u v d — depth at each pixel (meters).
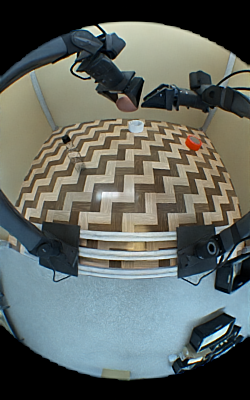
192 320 0.656
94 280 0.932
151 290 0.899
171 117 0.661
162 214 0.415
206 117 0.578
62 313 0.680
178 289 0.887
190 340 0.443
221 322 0.420
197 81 0.136
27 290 0.714
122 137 0.595
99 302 0.822
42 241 0.207
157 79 0.385
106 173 0.485
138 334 0.620
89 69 0.094
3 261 0.794
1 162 0.273
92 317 0.719
